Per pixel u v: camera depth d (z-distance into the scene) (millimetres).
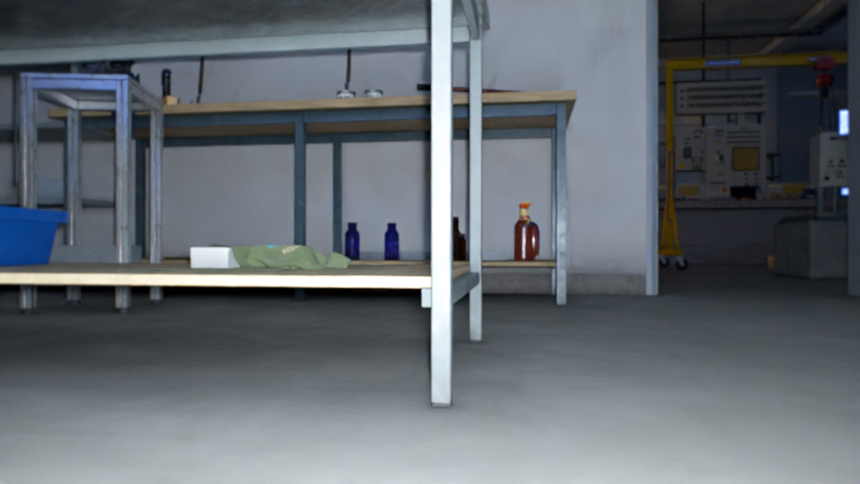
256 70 3619
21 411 961
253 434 845
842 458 752
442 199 986
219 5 1519
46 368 1298
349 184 3532
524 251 3013
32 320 2131
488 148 3415
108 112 2991
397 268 1399
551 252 3298
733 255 8373
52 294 3266
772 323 2066
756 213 8332
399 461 740
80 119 2717
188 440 819
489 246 3412
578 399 1040
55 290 3558
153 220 2713
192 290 3568
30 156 2329
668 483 672
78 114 2699
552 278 3282
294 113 2908
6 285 3851
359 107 2822
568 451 776
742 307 2605
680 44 11259
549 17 3368
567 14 3354
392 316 2261
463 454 765
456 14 1577
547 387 1128
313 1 1494
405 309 2511
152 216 2713
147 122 3020
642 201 3292
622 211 3307
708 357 1433
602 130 3324
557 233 2720
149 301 2861
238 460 743
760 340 1693
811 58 6732
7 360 1388
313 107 2837
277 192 3597
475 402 1019
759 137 8985
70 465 725
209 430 863
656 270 3293
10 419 917
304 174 2911
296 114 2901
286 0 1488
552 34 3365
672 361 1383
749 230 8344
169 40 1779
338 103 2819
